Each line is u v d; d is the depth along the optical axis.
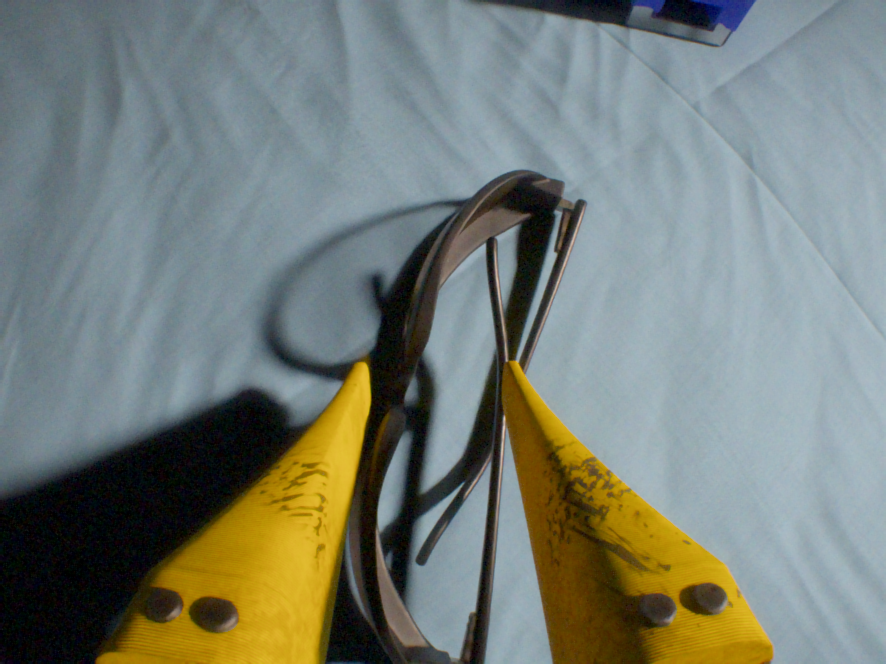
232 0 0.180
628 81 0.169
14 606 0.116
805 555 0.124
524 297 0.145
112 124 0.162
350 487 0.088
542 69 0.168
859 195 0.160
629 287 0.146
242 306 0.143
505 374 0.114
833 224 0.156
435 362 0.139
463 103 0.163
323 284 0.145
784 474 0.131
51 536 0.122
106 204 0.152
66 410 0.133
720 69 0.174
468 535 0.127
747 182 0.159
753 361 0.141
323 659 0.058
